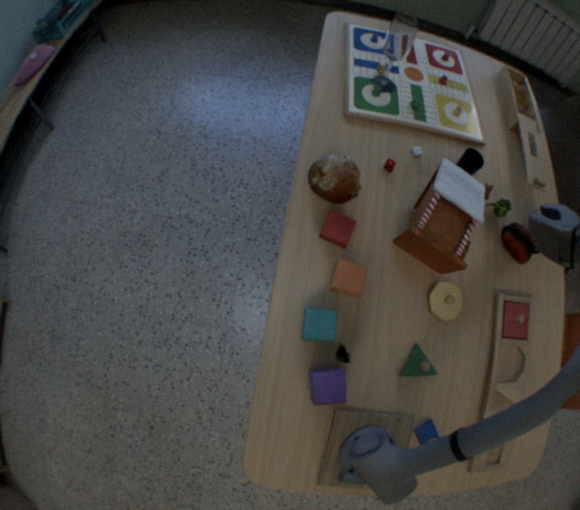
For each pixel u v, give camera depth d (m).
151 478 1.100
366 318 0.621
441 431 0.566
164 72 1.620
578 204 1.036
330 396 0.525
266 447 0.549
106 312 1.278
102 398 1.179
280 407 0.571
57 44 1.268
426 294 0.638
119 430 1.148
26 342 1.205
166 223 1.392
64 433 1.110
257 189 1.450
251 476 0.532
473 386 0.591
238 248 1.378
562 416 1.214
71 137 1.495
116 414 1.167
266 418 0.565
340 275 0.605
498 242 0.676
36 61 1.168
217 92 1.585
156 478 1.102
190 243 1.374
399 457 0.414
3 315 1.205
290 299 0.624
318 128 0.724
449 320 0.626
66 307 1.269
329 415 0.571
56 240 1.345
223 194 1.437
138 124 1.521
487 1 1.418
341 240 0.635
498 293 0.645
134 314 1.284
